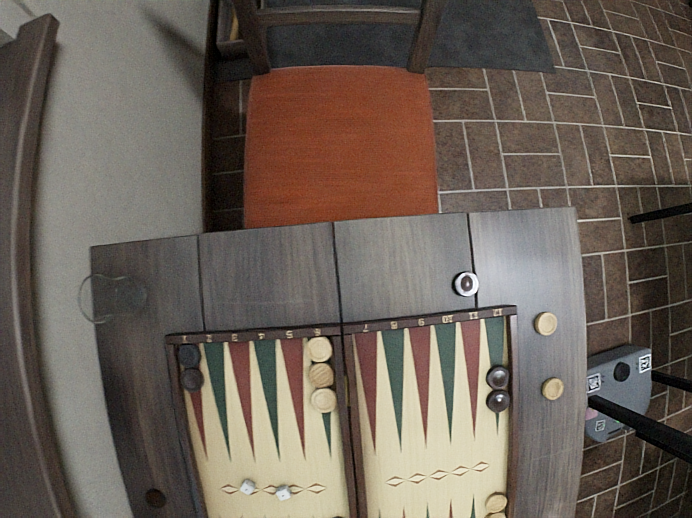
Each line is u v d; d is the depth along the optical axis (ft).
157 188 2.648
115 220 2.029
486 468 1.461
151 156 2.549
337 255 1.546
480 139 4.033
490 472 1.460
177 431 1.477
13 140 1.029
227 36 4.033
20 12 1.051
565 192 4.012
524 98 4.088
